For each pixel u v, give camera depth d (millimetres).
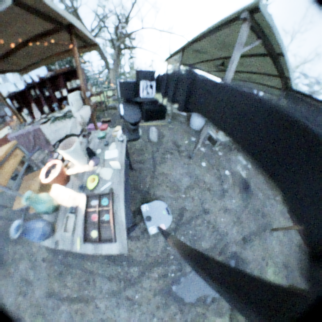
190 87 78
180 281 396
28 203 129
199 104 78
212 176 1402
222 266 55
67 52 718
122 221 318
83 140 663
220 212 957
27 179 467
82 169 467
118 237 266
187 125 2675
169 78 113
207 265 71
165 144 1878
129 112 163
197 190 1208
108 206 350
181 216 941
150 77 126
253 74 987
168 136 2101
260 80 1019
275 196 1023
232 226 791
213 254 576
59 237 184
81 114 1038
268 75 664
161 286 362
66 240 188
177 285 366
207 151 1874
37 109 918
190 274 444
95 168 490
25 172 824
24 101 625
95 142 658
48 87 744
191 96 84
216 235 740
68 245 178
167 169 1438
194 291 300
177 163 1546
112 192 394
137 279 401
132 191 1123
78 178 419
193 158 1671
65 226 223
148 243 696
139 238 726
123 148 639
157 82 144
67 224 236
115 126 2242
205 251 617
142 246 666
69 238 200
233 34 359
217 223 851
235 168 1582
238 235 685
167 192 1164
